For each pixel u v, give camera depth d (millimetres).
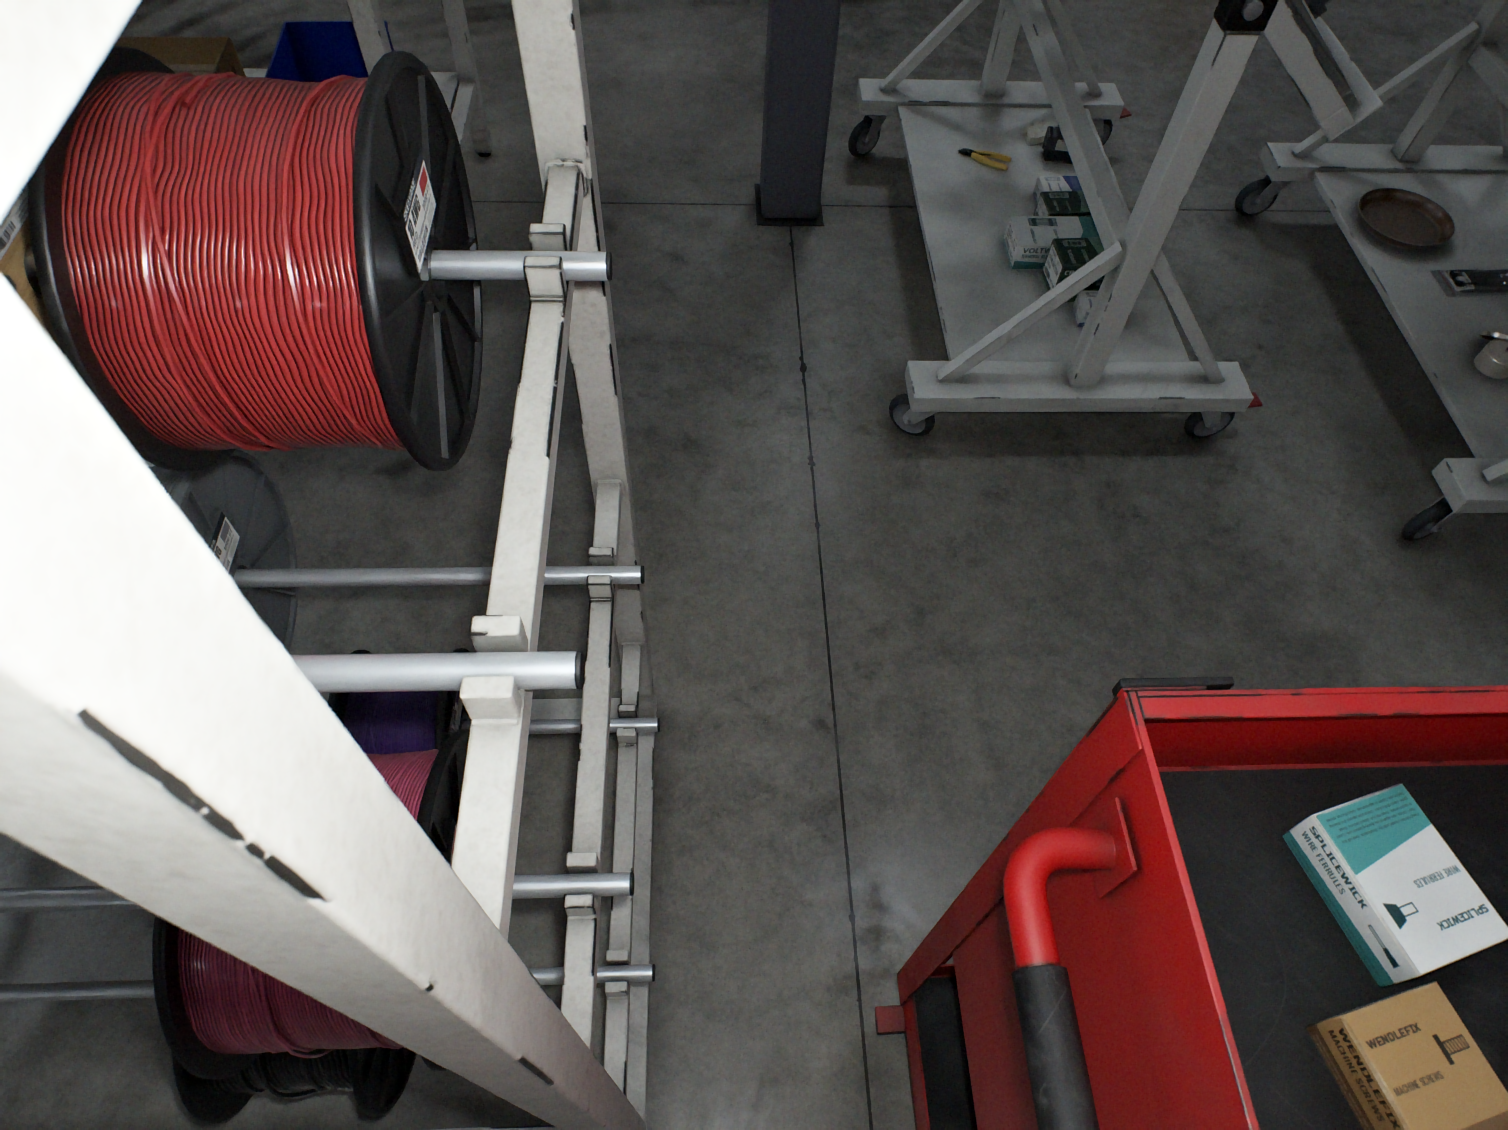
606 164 2443
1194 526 1870
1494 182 2278
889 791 1545
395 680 468
